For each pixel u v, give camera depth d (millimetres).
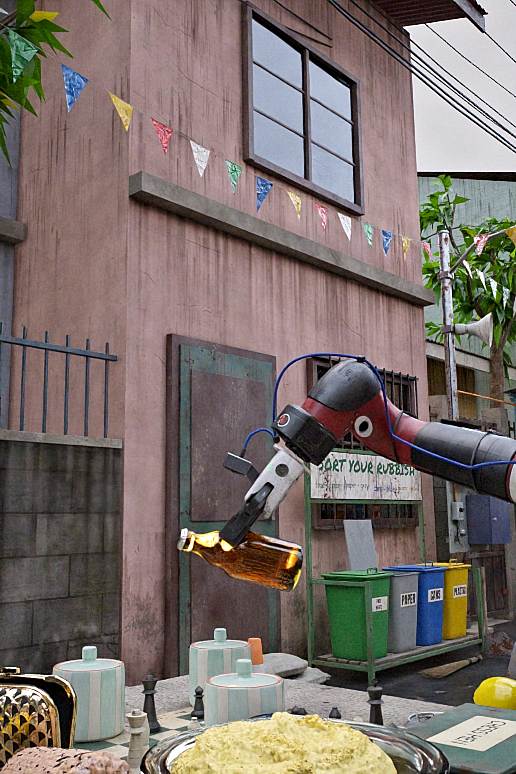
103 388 4477
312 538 5413
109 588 4095
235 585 4696
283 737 622
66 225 4938
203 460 4624
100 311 4583
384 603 4961
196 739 661
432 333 10724
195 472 4563
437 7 7116
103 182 4716
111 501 4173
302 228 5770
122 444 4300
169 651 4290
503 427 7929
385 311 6503
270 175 5560
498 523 6374
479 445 1172
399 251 6800
